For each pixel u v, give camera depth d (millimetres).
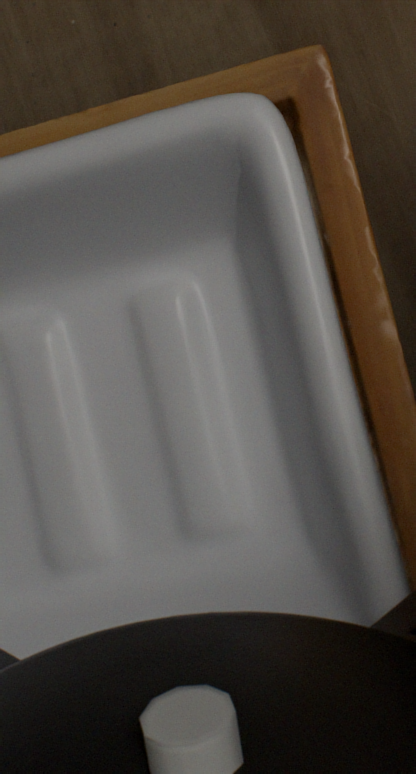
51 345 247
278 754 87
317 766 86
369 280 223
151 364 242
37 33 278
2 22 280
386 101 261
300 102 227
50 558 246
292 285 213
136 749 89
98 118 235
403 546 220
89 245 240
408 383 221
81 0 276
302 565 232
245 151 217
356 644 108
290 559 234
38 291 249
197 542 240
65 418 246
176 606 234
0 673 110
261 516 239
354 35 263
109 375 247
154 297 243
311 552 232
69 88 276
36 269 245
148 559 243
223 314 243
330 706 95
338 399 210
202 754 83
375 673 103
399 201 260
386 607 206
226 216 235
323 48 227
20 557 249
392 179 260
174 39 272
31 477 247
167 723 85
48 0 278
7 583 249
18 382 248
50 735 94
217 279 243
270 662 102
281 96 228
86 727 93
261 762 86
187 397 240
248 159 218
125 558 244
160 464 243
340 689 98
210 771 83
